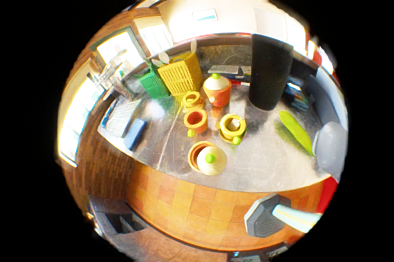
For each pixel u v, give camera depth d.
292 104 0.183
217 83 0.194
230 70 0.344
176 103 0.319
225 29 1.202
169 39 1.543
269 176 0.143
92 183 0.414
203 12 0.750
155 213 0.826
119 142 0.318
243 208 0.696
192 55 0.235
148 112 0.345
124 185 1.040
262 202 0.552
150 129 0.290
